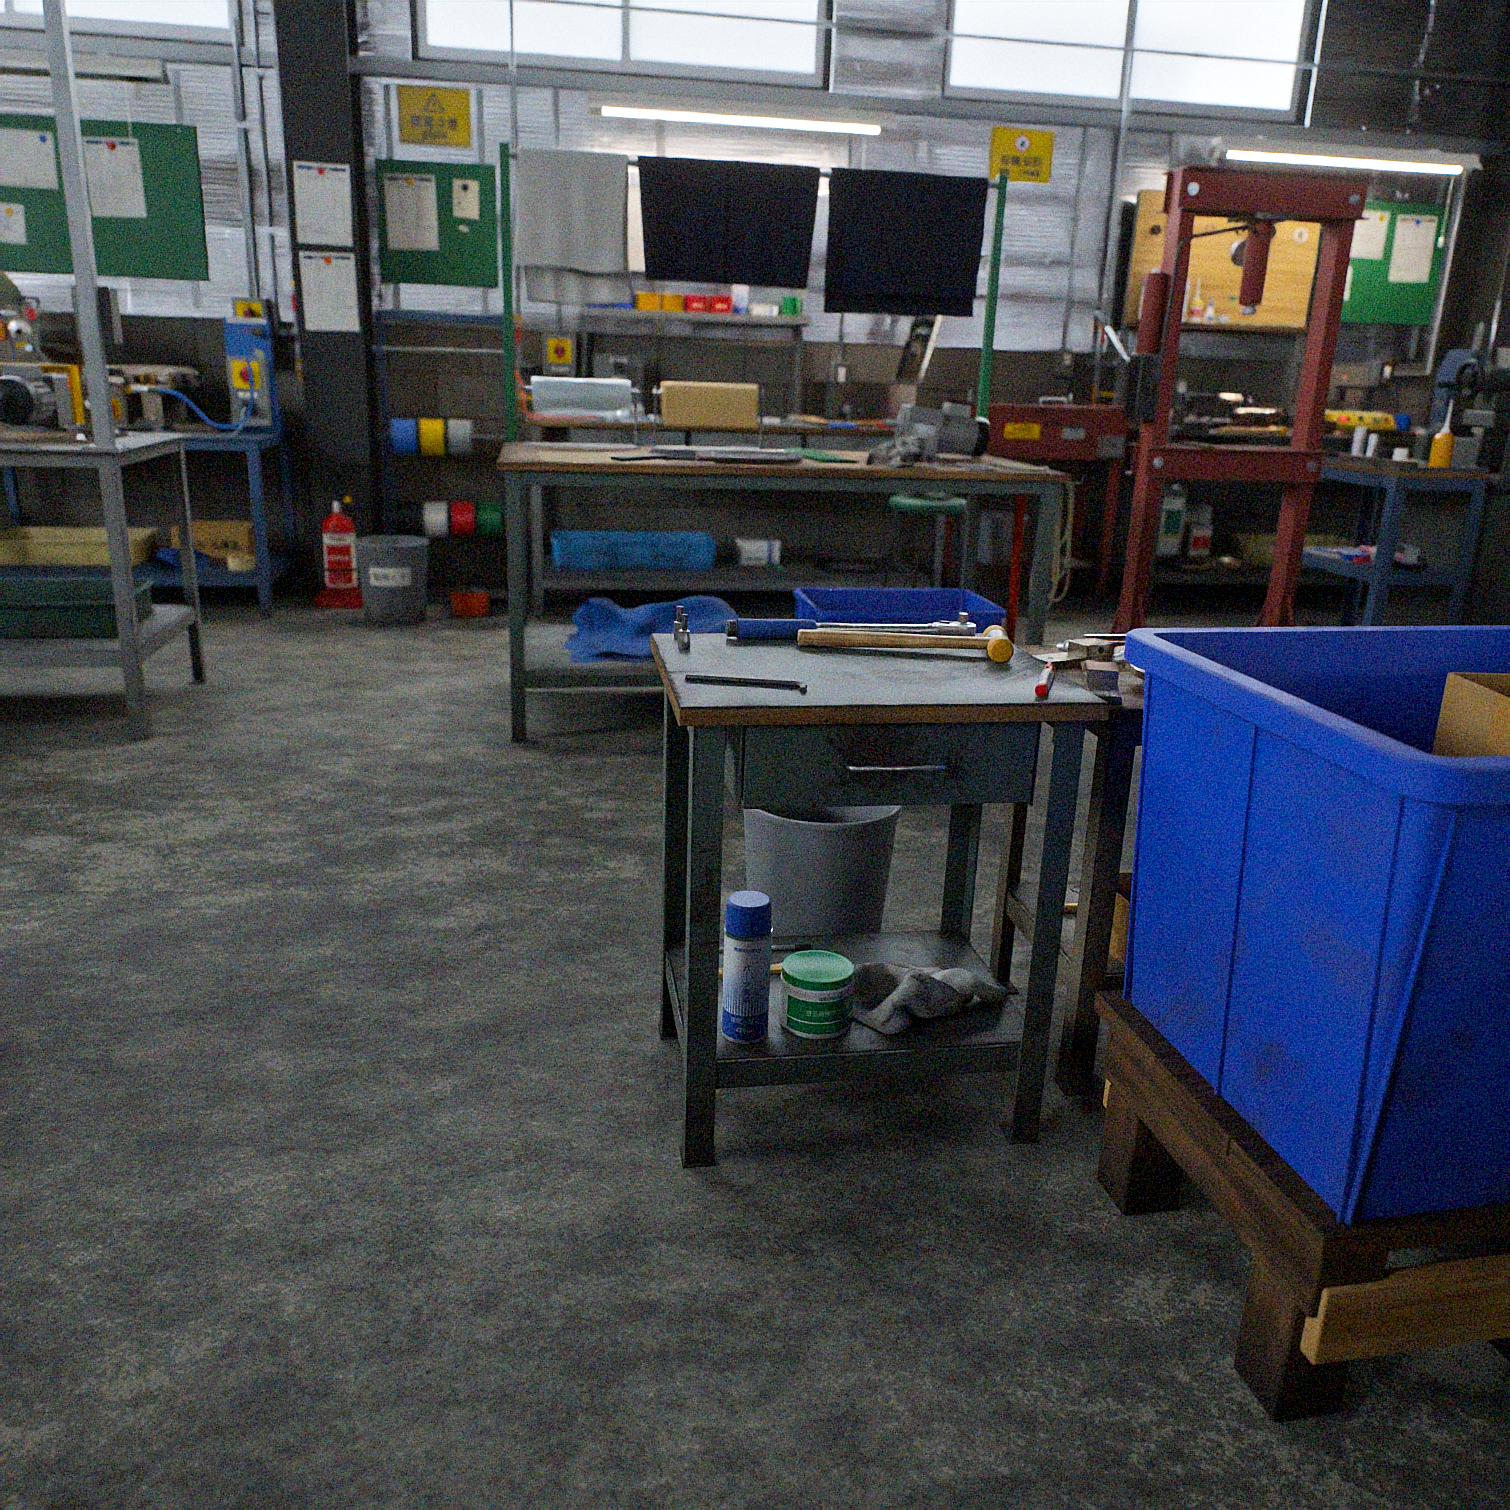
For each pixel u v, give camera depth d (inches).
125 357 219.05
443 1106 74.74
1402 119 243.39
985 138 231.76
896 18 223.24
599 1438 52.26
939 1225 65.98
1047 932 69.30
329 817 119.65
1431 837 44.03
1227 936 56.81
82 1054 78.75
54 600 153.97
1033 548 257.05
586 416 205.73
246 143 211.24
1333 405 249.06
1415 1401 55.71
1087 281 242.67
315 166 202.12
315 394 212.26
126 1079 76.28
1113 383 249.52
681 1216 65.94
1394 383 259.32
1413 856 44.50
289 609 212.06
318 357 210.63
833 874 87.22
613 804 125.89
